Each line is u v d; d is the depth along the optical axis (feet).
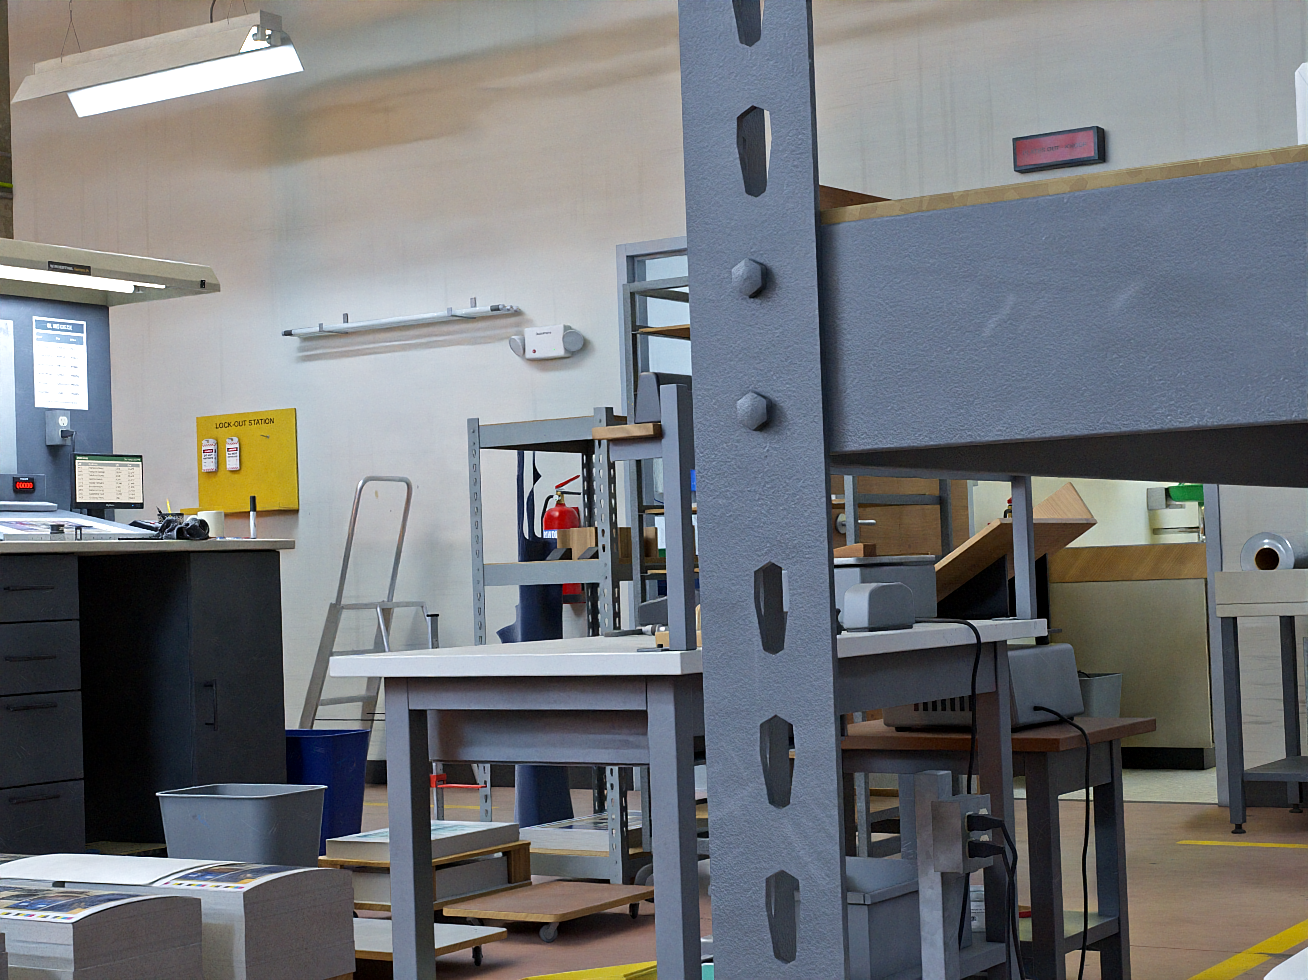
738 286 1.854
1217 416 1.653
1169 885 18.895
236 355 32.912
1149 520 33.508
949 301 1.773
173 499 33.581
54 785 19.452
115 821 21.471
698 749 10.381
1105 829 13.933
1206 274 1.659
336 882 14.603
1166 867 19.998
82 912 12.957
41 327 22.620
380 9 31.480
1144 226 1.685
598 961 16.172
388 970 16.114
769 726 1.953
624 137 29.191
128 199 34.175
